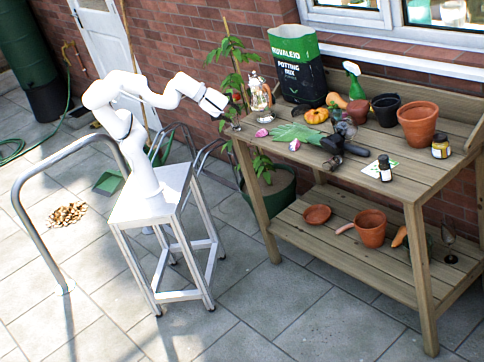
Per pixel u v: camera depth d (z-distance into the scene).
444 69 2.245
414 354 2.503
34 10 5.747
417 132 2.181
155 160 4.278
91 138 3.341
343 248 2.780
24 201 4.575
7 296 3.616
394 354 2.530
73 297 3.437
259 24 3.060
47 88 5.650
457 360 2.425
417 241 2.117
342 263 2.699
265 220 3.043
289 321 2.843
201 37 3.581
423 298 2.279
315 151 2.417
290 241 2.931
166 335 2.984
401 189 2.062
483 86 2.196
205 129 4.220
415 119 2.276
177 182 2.898
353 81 2.516
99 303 3.330
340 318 2.773
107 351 3.003
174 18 3.712
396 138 2.336
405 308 2.720
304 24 2.951
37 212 4.377
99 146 5.031
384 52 2.489
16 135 5.739
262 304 2.984
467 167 2.473
